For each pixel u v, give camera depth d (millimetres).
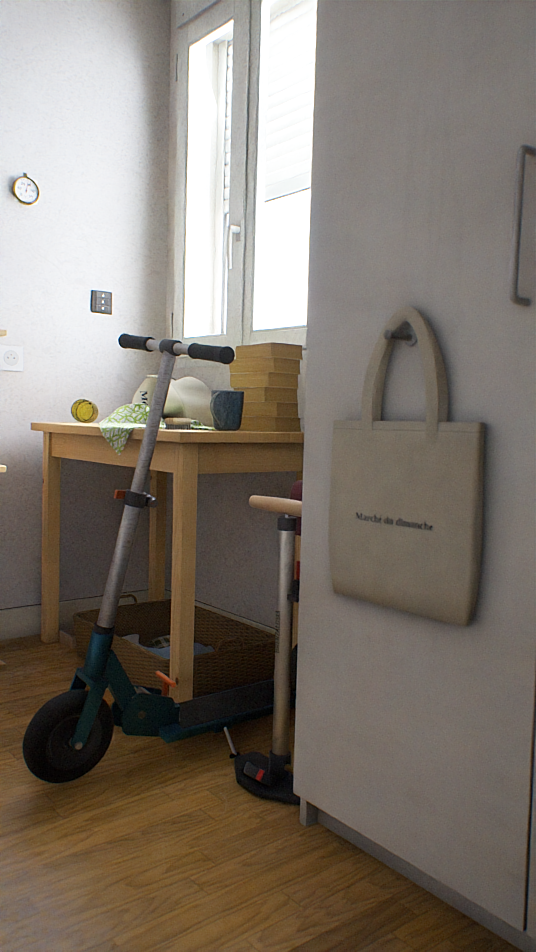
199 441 1954
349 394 1364
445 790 1223
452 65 1181
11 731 1922
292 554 1650
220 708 1894
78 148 2719
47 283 2685
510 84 1105
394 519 1253
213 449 2033
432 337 1207
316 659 1447
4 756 1785
